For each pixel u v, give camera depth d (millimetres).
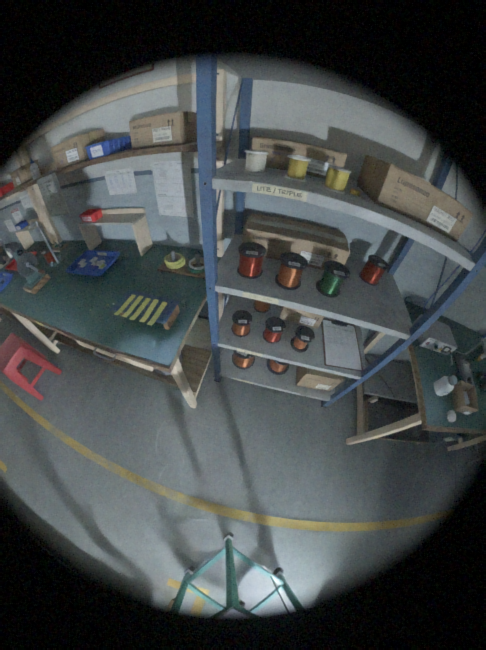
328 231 770
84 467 1016
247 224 757
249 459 1140
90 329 762
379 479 1009
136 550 751
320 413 1313
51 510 782
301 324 1103
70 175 813
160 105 509
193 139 545
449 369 684
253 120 531
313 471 1086
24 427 1086
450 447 1008
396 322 641
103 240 1218
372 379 1262
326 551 764
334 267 641
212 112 283
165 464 1098
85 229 1017
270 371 1339
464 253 335
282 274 680
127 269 996
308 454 1152
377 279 731
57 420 1172
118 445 1137
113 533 794
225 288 704
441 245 337
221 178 408
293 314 1060
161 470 1074
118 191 893
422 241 357
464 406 511
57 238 1208
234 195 821
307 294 696
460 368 675
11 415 1114
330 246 696
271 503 979
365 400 1360
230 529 885
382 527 799
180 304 851
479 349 759
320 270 788
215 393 1390
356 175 591
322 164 464
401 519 802
